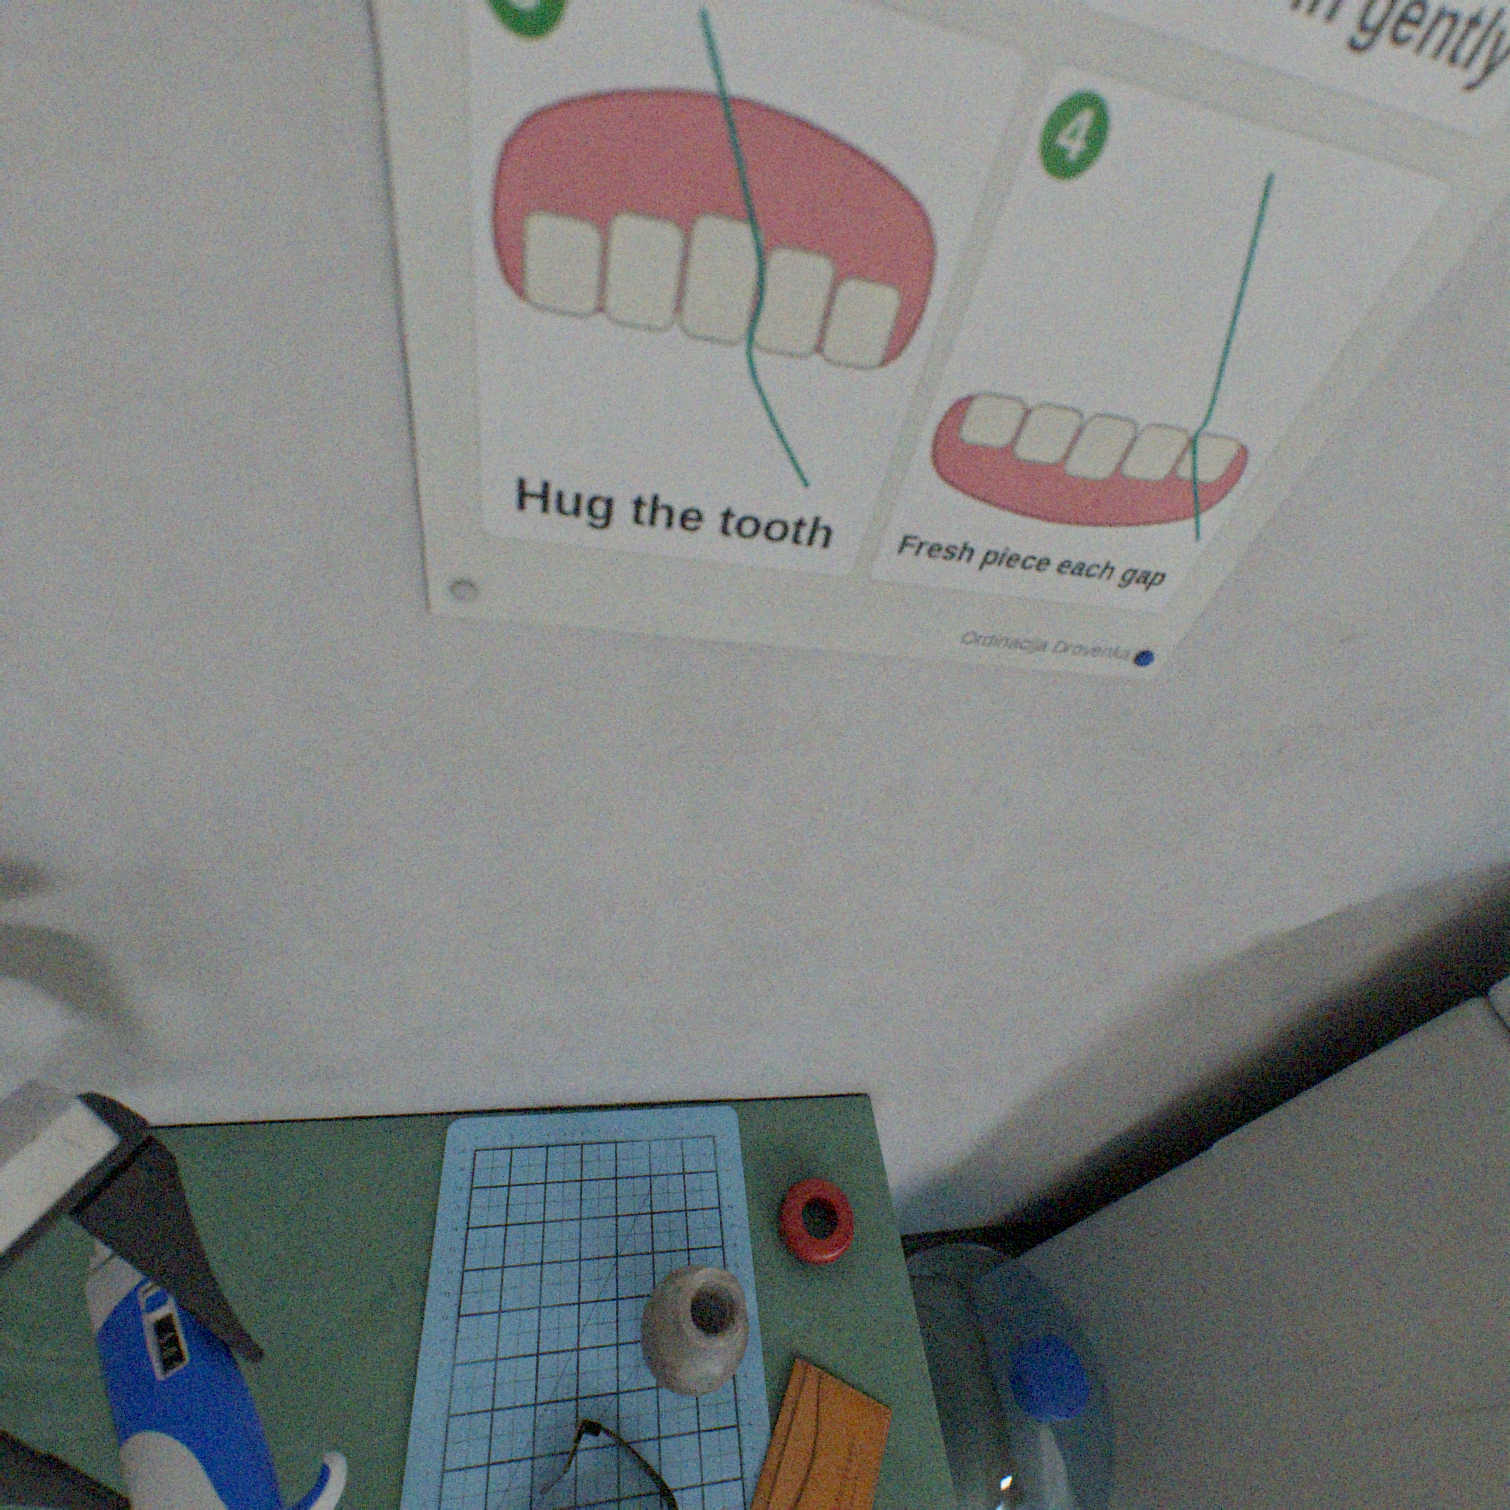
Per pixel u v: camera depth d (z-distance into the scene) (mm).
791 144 201
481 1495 474
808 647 321
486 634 299
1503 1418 538
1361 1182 639
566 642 307
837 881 453
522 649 307
